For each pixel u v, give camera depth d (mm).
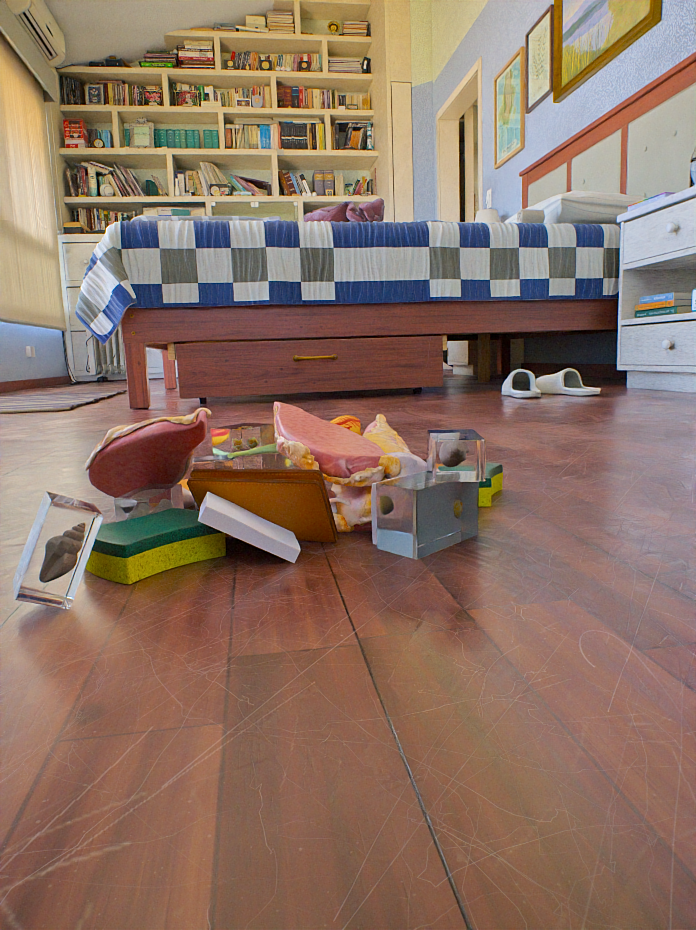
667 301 1960
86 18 4776
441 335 2163
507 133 3838
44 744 240
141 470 534
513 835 187
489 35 4041
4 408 2186
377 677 283
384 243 2014
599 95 2857
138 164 5659
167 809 203
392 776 215
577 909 161
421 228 2040
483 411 1510
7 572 445
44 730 249
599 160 2815
